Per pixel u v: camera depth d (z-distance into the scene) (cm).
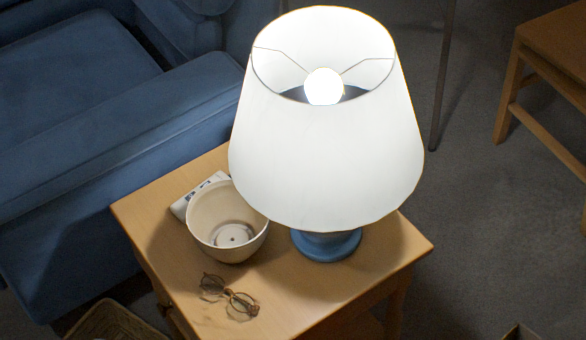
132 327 206.3
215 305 149.9
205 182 165.8
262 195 129.7
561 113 253.8
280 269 154.2
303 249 154.6
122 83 202.1
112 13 235.5
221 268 155.1
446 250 223.4
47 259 181.1
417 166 133.4
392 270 152.7
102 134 172.1
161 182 169.7
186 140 183.5
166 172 185.8
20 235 171.4
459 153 245.6
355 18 129.9
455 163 243.2
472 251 222.7
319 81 124.9
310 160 121.1
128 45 212.0
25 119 195.4
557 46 208.5
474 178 239.1
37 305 189.7
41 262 180.6
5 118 196.0
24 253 175.6
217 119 185.9
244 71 184.9
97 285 198.1
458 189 236.8
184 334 192.2
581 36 210.5
